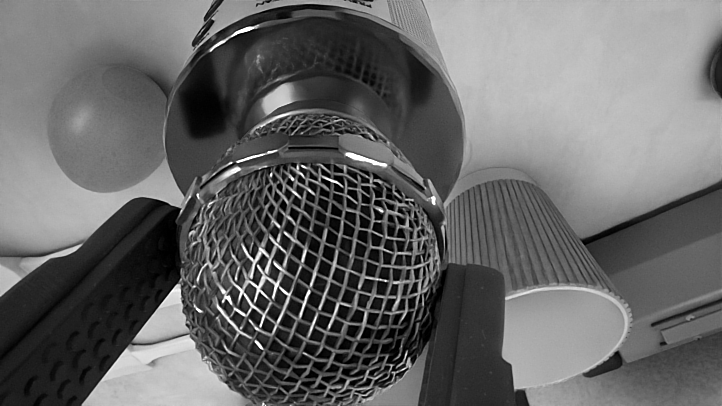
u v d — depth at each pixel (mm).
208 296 83
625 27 288
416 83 118
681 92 318
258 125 112
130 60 284
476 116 321
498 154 342
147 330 445
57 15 265
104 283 86
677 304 346
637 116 328
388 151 93
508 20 281
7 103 296
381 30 110
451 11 276
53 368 78
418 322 87
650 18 285
